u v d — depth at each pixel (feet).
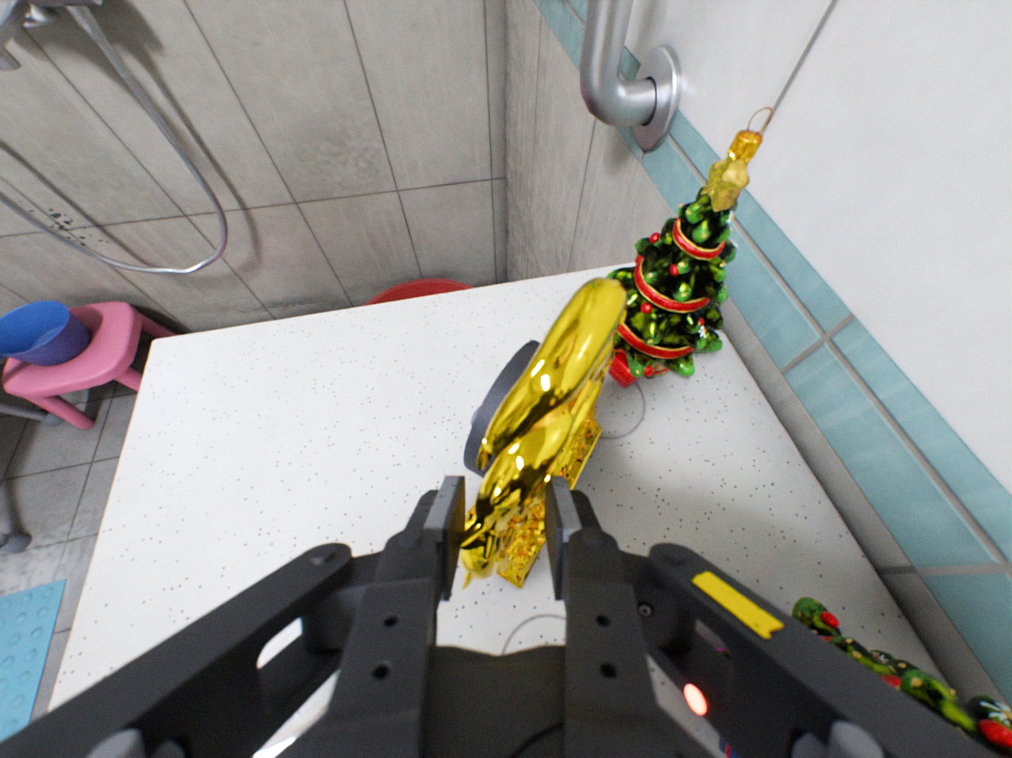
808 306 0.749
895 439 0.643
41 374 2.986
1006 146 0.463
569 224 1.989
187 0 2.051
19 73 2.140
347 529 0.722
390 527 0.726
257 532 0.716
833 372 0.726
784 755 0.202
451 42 2.454
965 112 0.491
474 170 3.208
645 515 0.749
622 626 0.202
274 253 3.427
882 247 0.609
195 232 3.103
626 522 0.741
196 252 3.249
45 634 2.708
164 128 2.312
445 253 3.878
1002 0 0.446
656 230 1.216
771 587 0.692
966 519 0.571
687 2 0.907
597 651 0.186
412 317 0.976
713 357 0.938
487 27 2.434
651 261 0.690
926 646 0.667
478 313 0.988
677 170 1.054
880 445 0.669
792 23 0.679
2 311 3.303
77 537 3.023
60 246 2.959
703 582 0.258
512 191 3.176
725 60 0.833
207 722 0.198
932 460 0.597
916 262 0.570
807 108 0.681
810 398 0.785
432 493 0.417
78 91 2.252
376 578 0.259
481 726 0.170
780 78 0.719
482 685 0.189
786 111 0.720
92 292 3.342
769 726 0.208
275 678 0.255
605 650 0.187
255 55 2.292
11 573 2.893
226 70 2.319
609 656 0.184
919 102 0.532
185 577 0.677
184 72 2.284
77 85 2.230
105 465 3.305
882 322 0.630
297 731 0.525
